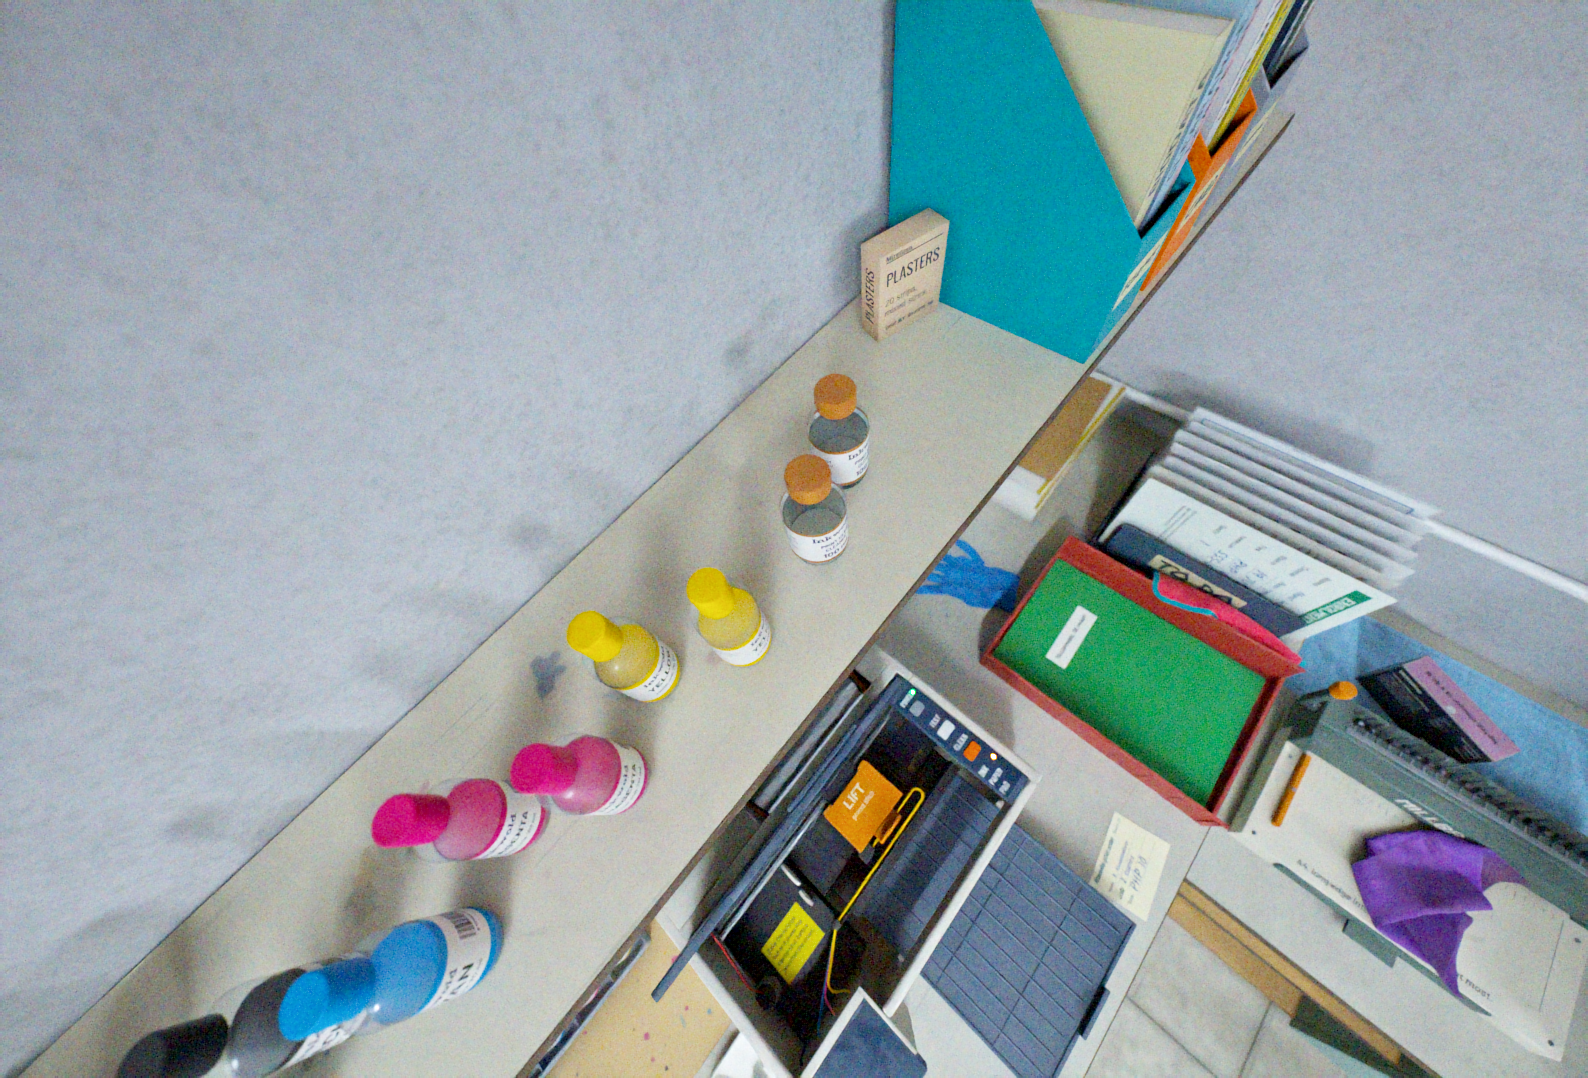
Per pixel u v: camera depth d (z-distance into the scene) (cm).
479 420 33.1
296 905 35.8
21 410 19.5
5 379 18.9
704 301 41.7
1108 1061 118.7
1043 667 86.3
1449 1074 71.0
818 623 40.4
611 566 45.2
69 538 22.3
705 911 64.8
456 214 26.3
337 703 36.5
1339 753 81.3
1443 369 69.9
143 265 19.8
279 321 23.5
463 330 29.5
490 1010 31.7
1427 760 79.2
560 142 28.1
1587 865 71.7
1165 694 82.1
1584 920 71.8
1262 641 80.8
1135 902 71.4
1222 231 75.4
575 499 42.9
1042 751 81.4
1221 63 31.8
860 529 43.7
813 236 47.2
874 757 79.3
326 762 38.5
